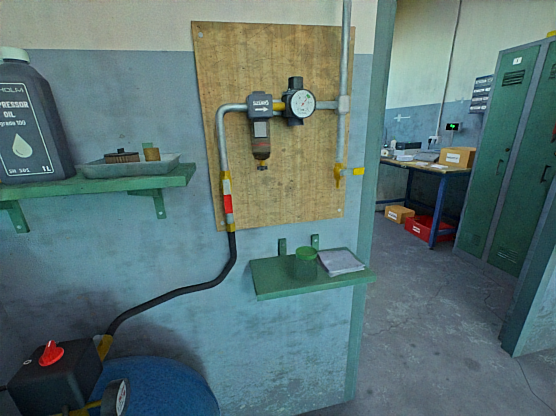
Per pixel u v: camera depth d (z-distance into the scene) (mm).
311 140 728
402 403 1175
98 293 762
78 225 687
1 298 708
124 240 727
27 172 472
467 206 2266
